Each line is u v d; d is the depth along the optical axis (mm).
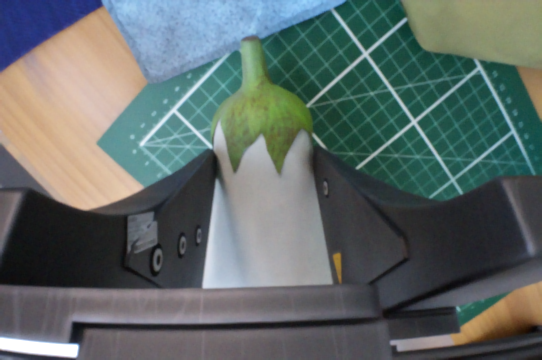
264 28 154
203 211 123
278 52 164
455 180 196
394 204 68
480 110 179
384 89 173
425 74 170
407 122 181
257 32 155
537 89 177
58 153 184
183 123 177
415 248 58
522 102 177
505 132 185
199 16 148
